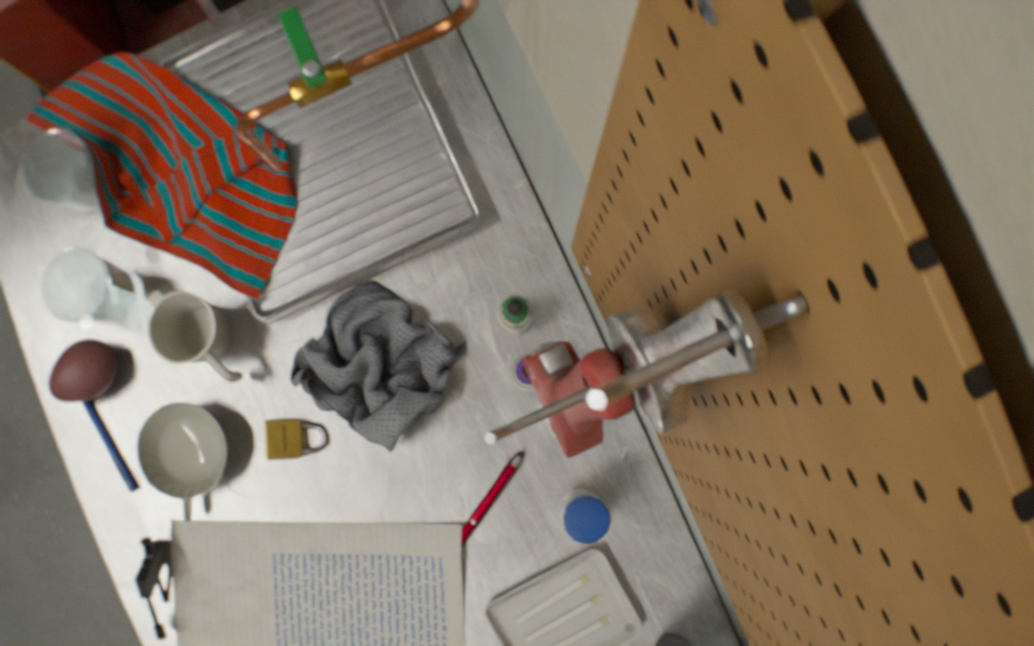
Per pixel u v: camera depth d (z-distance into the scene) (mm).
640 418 976
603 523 862
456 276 976
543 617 948
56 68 1140
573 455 698
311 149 968
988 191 179
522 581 953
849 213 192
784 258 246
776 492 377
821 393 264
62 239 979
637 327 400
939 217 204
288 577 952
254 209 961
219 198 954
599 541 957
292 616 949
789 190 221
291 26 639
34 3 979
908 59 186
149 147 975
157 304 898
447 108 990
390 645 947
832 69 174
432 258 978
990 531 185
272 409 966
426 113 971
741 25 202
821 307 234
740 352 260
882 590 282
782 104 201
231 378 910
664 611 951
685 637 949
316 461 962
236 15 998
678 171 311
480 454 963
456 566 942
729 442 430
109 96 989
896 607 274
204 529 956
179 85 954
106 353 931
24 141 988
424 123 970
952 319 170
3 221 981
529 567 955
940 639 243
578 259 679
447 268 977
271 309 957
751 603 578
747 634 663
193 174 952
